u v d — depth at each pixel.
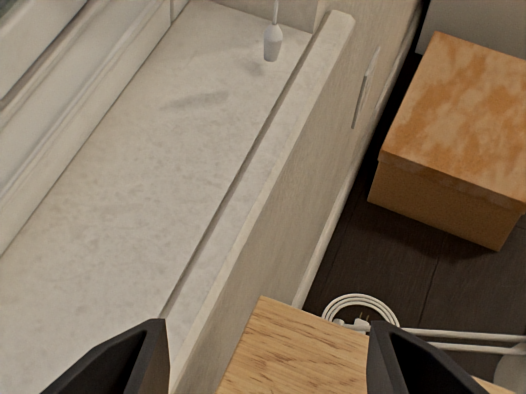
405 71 1.737
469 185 1.346
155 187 0.482
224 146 0.508
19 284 0.433
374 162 1.564
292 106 0.535
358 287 1.380
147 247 0.455
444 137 1.400
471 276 1.413
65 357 0.409
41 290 0.432
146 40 0.538
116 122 0.513
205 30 0.576
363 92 1.112
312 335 0.484
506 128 1.426
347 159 1.322
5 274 0.436
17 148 0.450
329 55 0.570
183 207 0.475
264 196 0.489
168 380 0.149
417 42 1.801
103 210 0.469
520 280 1.416
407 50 1.724
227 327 0.685
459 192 1.374
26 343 0.412
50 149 0.455
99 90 0.492
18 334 0.415
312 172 0.895
